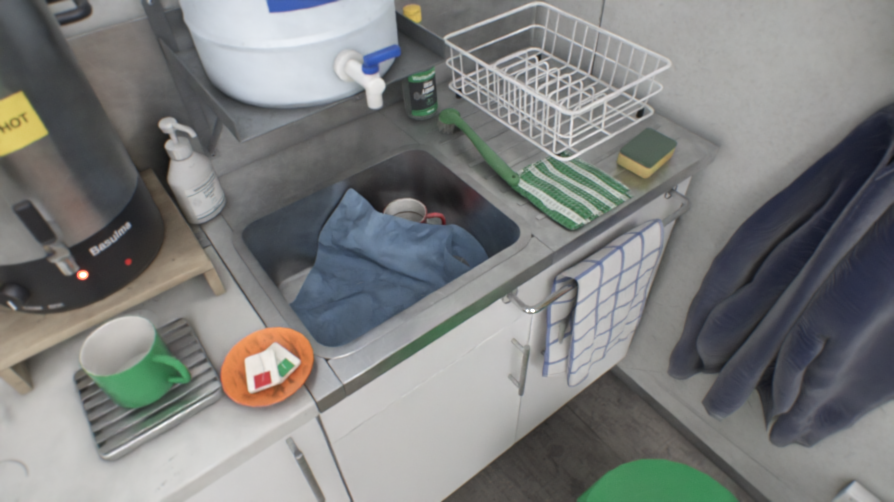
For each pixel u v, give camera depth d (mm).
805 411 1103
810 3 844
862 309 873
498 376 1122
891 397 1022
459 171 1025
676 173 1007
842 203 878
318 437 832
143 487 650
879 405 1051
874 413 1077
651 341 1526
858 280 864
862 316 875
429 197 1136
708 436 1516
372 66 671
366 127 1131
